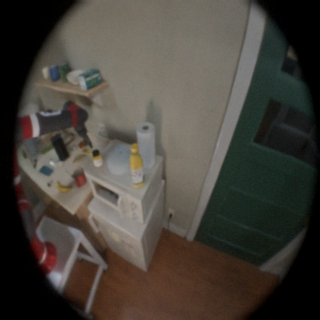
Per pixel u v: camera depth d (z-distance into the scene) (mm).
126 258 1413
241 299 1282
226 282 1404
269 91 627
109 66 901
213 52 642
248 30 521
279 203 945
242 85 651
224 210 1218
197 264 1527
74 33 855
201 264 1527
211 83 722
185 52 691
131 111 1031
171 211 1533
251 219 1144
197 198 1252
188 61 709
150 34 705
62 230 886
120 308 1208
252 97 676
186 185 1219
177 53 709
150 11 643
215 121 822
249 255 1429
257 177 915
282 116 2043
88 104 1175
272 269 1387
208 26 592
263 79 613
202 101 791
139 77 864
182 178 1192
